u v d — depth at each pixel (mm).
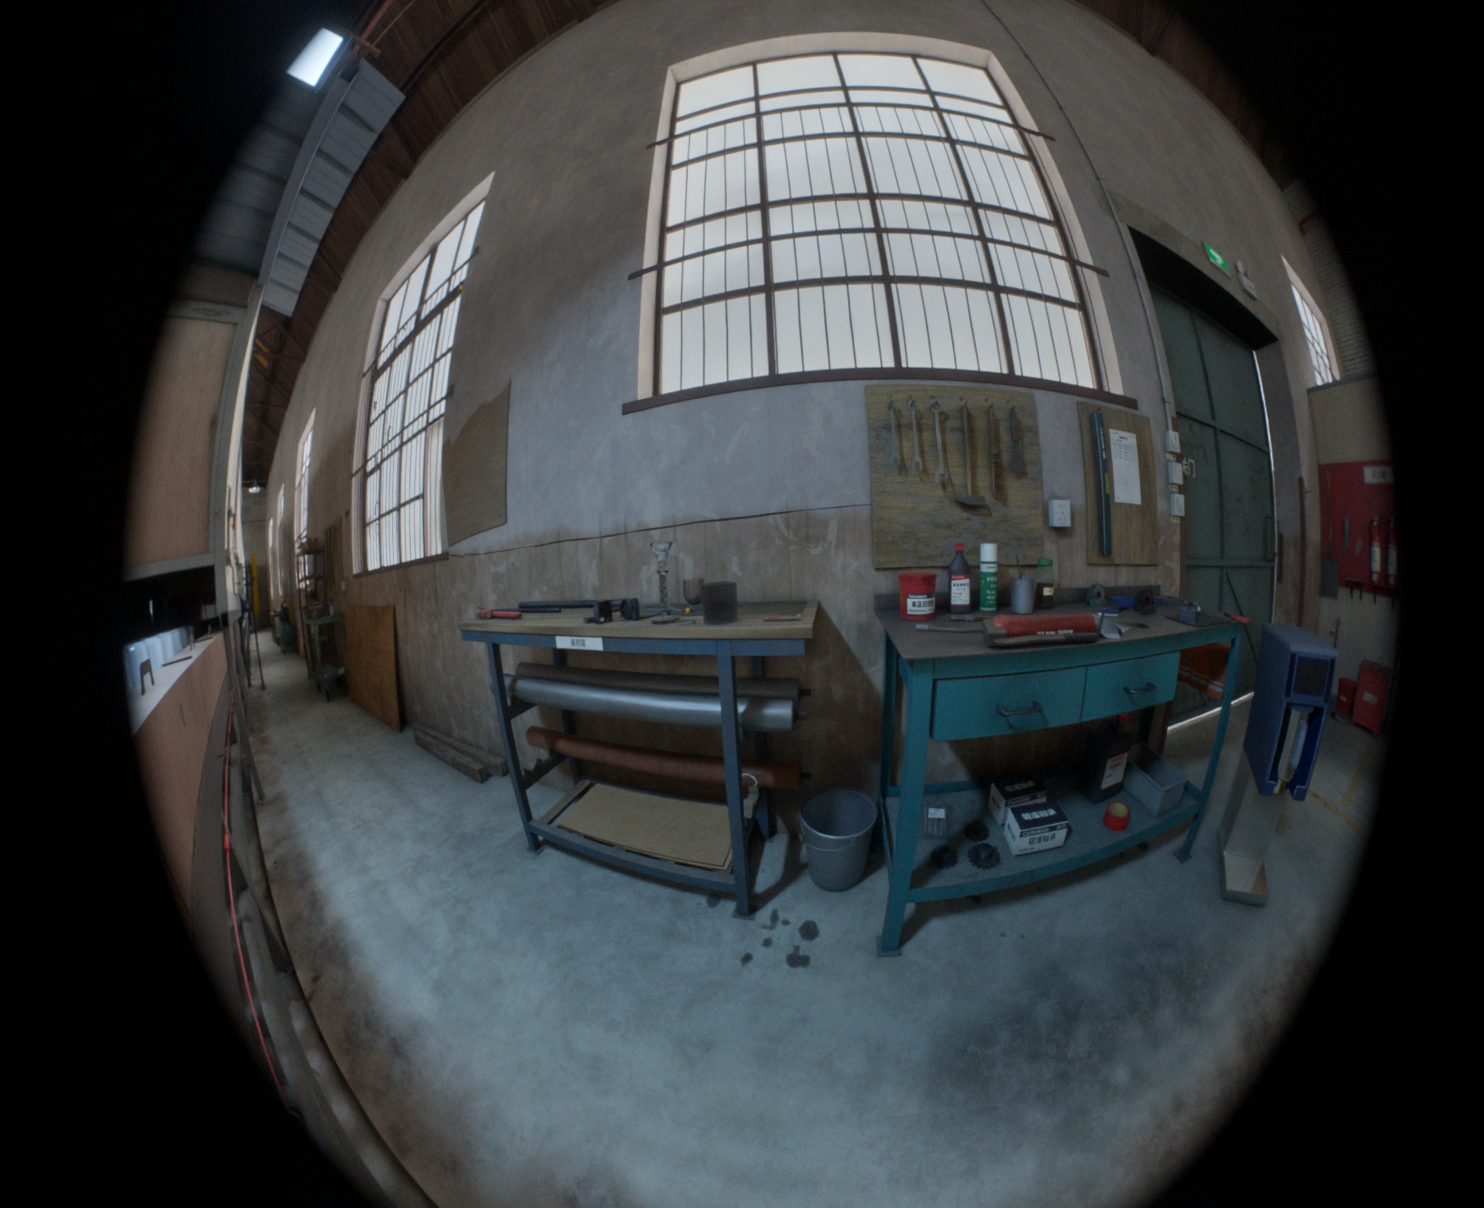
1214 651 684
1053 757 1229
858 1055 568
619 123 1314
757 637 960
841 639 1373
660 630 1012
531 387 1552
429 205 1731
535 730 1525
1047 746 1233
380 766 1490
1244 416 946
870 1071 518
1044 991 544
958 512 1229
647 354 1500
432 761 1743
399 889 774
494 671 1188
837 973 829
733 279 1483
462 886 949
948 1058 490
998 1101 323
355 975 332
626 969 829
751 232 1439
